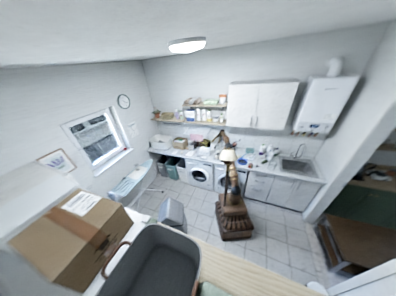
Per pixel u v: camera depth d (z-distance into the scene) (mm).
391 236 1671
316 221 2308
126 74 2368
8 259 612
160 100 2951
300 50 1688
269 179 2275
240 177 2492
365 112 1447
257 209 2595
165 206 1945
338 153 1759
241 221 2035
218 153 2627
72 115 1750
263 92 1831
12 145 1341
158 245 587
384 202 1857
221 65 2120
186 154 2814
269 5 436
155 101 3020
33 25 359
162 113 2971
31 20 328
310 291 437
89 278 501
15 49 589
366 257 1535
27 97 1381
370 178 1892
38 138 1500
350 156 1533
